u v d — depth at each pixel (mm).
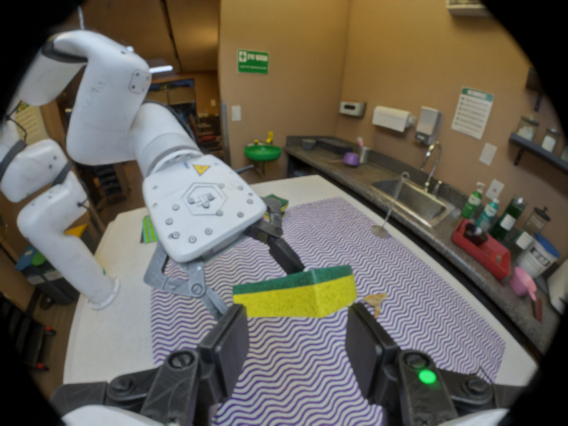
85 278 259
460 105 607
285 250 162
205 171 160
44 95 76
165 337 290
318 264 492
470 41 364
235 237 169
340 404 212
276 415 199
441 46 524
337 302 91
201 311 354
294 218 670
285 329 338
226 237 138
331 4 818
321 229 623
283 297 105
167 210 127
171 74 4764
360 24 890
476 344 244
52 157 171
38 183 154
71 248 226
